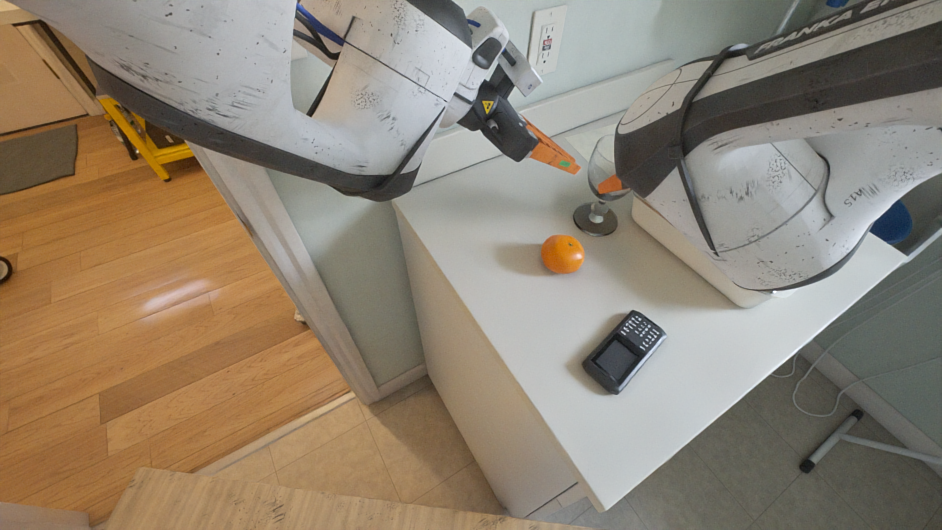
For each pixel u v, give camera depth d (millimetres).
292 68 512
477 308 598
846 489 1284
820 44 171
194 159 2128
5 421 1303
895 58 138
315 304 854
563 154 560
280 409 1364
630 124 266
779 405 1444
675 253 670
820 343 1500
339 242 775
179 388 1392
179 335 1513
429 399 1405
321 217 708
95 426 1306
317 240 741
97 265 1690
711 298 627
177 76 144
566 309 603
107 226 1822
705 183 246
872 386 1402
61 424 1305
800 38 182
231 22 135
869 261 688
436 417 1369
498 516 515
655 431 500
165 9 118
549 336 574
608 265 658
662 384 538
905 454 1197
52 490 1192
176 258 1729
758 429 1389
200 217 1879
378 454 1291
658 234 680
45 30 1645
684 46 925
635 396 526
